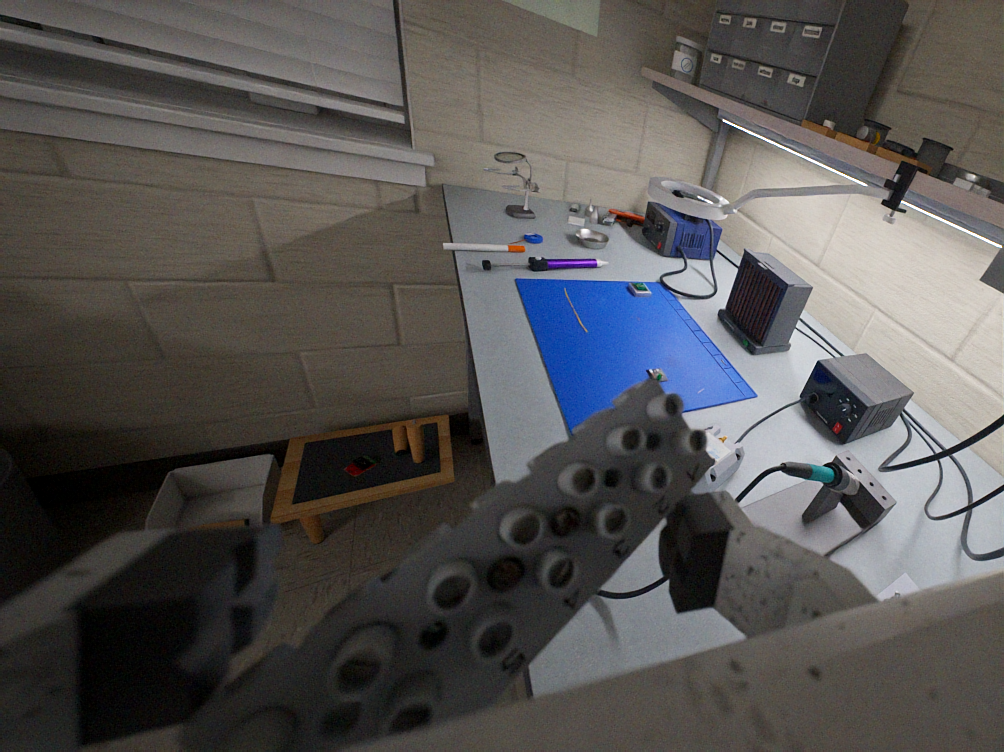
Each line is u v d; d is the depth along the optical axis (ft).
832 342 3.094
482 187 3.373
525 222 3.105
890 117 2.715
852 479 1.523
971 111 2.326
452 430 4.561
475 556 0.208
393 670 0.181
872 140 2.068
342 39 2.585
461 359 4.144
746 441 1.866
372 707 0.175
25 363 2.575
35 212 2.274
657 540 1.333
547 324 2.102
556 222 3.304
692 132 4.086
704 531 0.255
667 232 3.297
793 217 3.501
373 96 2.808
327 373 3.548
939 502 1.948
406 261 3.384
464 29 2.779
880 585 1.463
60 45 2.043
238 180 2.616
